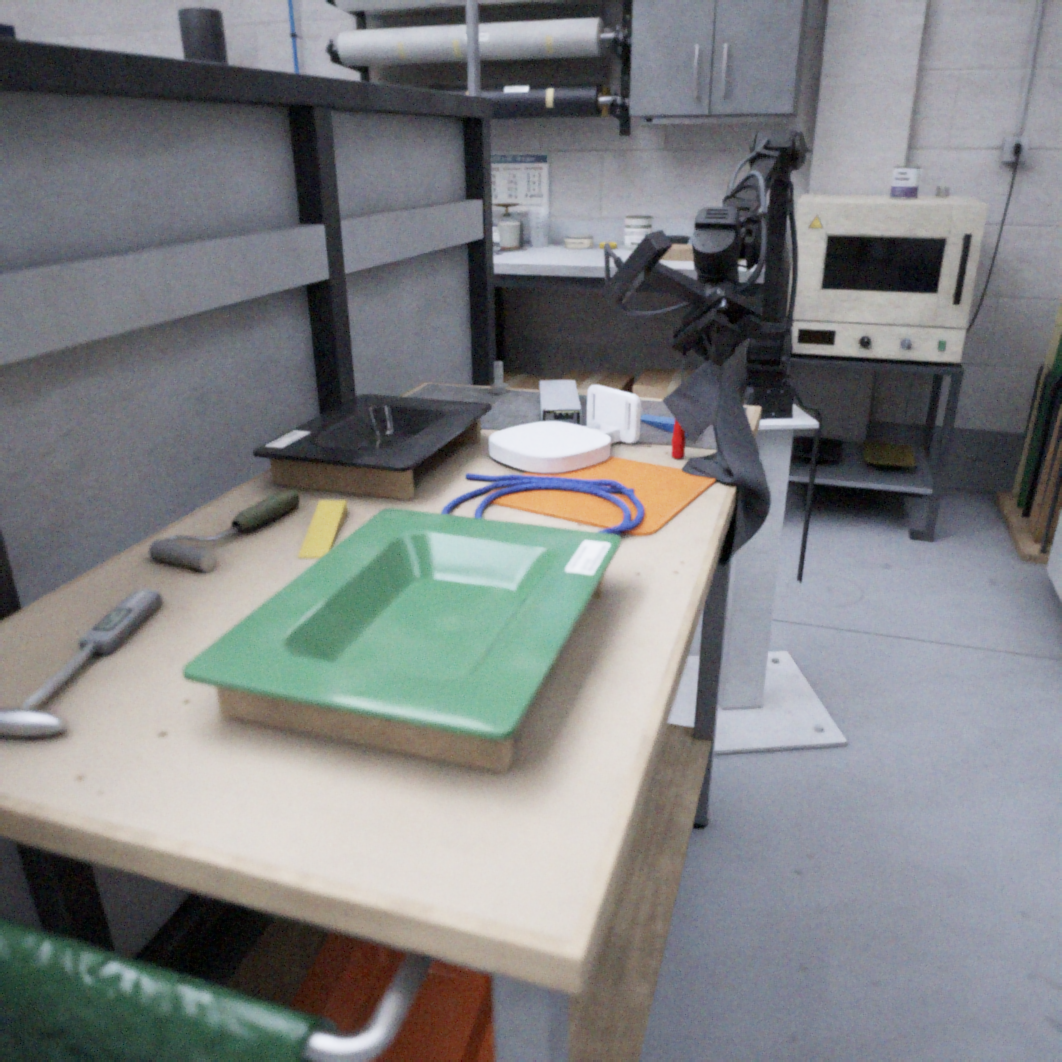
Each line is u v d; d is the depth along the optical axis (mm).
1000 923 1560
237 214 1191
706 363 1168
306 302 1376
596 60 3335
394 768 628
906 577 2817
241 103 1161
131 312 975
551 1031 549
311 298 1376
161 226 1059
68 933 992
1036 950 1506
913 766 1960
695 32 2947
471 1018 1139
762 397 1835
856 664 2348
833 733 2054
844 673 2309
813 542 3070
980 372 3340
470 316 2018
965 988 1440
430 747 634
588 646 780
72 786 612
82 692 719
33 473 924
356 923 526
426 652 738
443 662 724
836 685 2258
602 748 647
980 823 1793
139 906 1161
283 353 1333
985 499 3429
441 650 741
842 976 1465
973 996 1426
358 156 1472
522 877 533
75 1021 533
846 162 3157
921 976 1462
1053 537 2947
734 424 1178
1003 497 3365
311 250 1299
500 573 853
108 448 1020
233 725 676
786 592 2730
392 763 633
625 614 832
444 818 581
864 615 2592
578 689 718
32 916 989
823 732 2058
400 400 1343
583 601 747
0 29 3596
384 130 1544
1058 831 1768
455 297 1925
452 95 1684
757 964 1489
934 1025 1380
